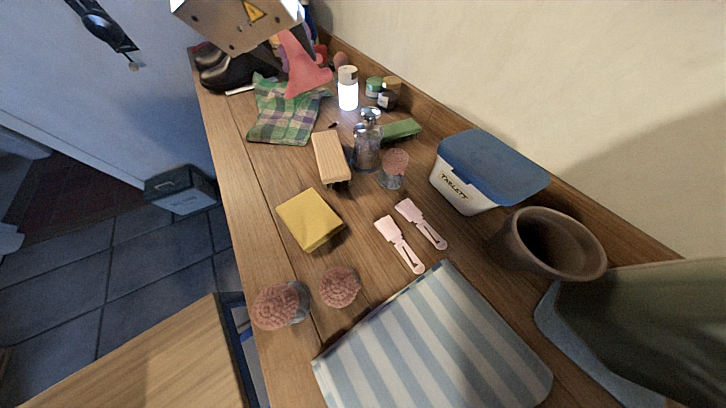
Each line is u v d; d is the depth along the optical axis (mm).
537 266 222
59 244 1210
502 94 348
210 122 527
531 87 308
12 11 597
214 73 578
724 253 226
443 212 365
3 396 822
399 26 472
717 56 180
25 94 736
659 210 253
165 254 1177
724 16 171
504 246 266
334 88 639
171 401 245
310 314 270
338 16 672
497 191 258
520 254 234
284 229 344
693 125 206
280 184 403
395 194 391
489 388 222
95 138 945
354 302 278
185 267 1139
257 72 635
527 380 217
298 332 257
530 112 324
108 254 1176
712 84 188
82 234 1250
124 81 838
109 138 972
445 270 277
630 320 190
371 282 294
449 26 372
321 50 688
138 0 692
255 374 690
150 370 262
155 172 1230
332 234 326
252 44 227
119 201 1398
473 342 244
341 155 388
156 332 287
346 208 370
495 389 220
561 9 246
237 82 617
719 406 157
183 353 273
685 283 173
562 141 306
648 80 217
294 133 489
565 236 260
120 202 1393
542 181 269
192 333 286
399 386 224
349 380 225
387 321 258
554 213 258
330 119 537
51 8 624
